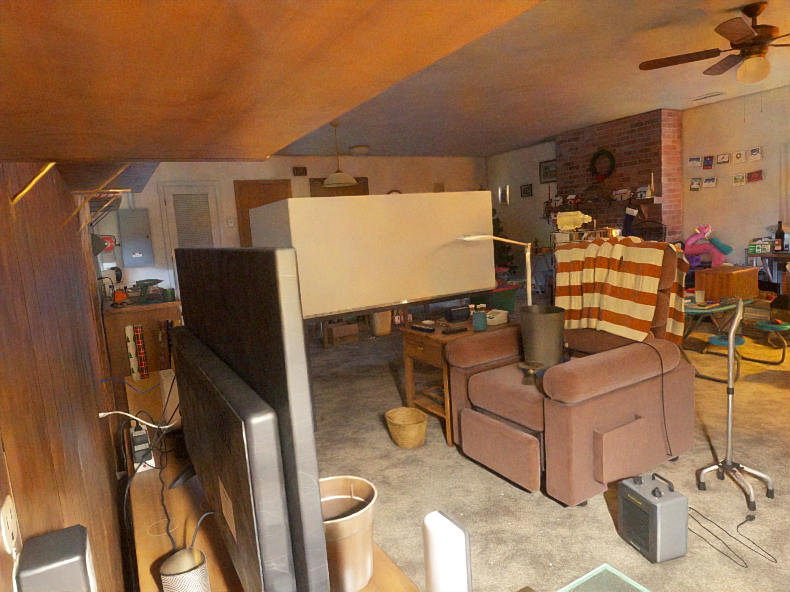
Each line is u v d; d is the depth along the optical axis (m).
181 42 0.154
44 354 0.548
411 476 2.524
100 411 1.429
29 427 0.409
